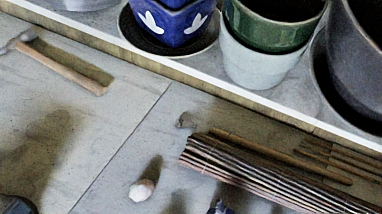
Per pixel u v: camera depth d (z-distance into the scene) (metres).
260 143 1.055
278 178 0.918
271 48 0.407
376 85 0.386
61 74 0.947
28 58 0.953
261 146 1.025
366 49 0.359
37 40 0.994
